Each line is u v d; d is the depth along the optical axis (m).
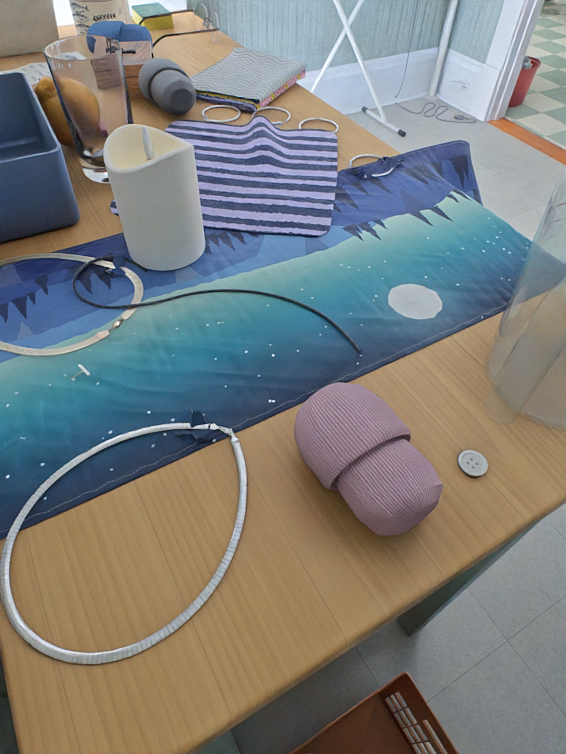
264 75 0.734
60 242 0.485
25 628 0.262
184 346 0.397
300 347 0.399
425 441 0.345
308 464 0.304
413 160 0.604
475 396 0.371
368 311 0.428
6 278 0.448
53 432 0.343
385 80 2.781
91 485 0.318
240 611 0.272
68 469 0.322
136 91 0.704
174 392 0.367
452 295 0.444
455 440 0.346
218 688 0.248
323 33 2.427
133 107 0.691
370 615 0.272
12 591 0.276
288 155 0.603
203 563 0.288
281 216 0.515
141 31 0.758
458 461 0.332
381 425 0.286
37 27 0.799
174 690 0.247
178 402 0.361
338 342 0.404
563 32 3.873
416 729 0.868
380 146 0.629
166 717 0.240
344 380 0.378
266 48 2.340
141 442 0.339
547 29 3.913
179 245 0.440
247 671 0.253
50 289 0.439
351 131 0.654
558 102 2.972
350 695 1.004
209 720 0.240
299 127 0.652
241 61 0.770
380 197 0.548
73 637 0.262
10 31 0.785
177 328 0.410
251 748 0.945
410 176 0.579
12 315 0.417
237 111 0.688
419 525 0.305
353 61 2.619
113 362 0.385
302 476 0.326
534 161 2.483
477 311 0.431
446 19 2.660
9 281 0.445
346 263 0.470
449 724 0.975
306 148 0.615
